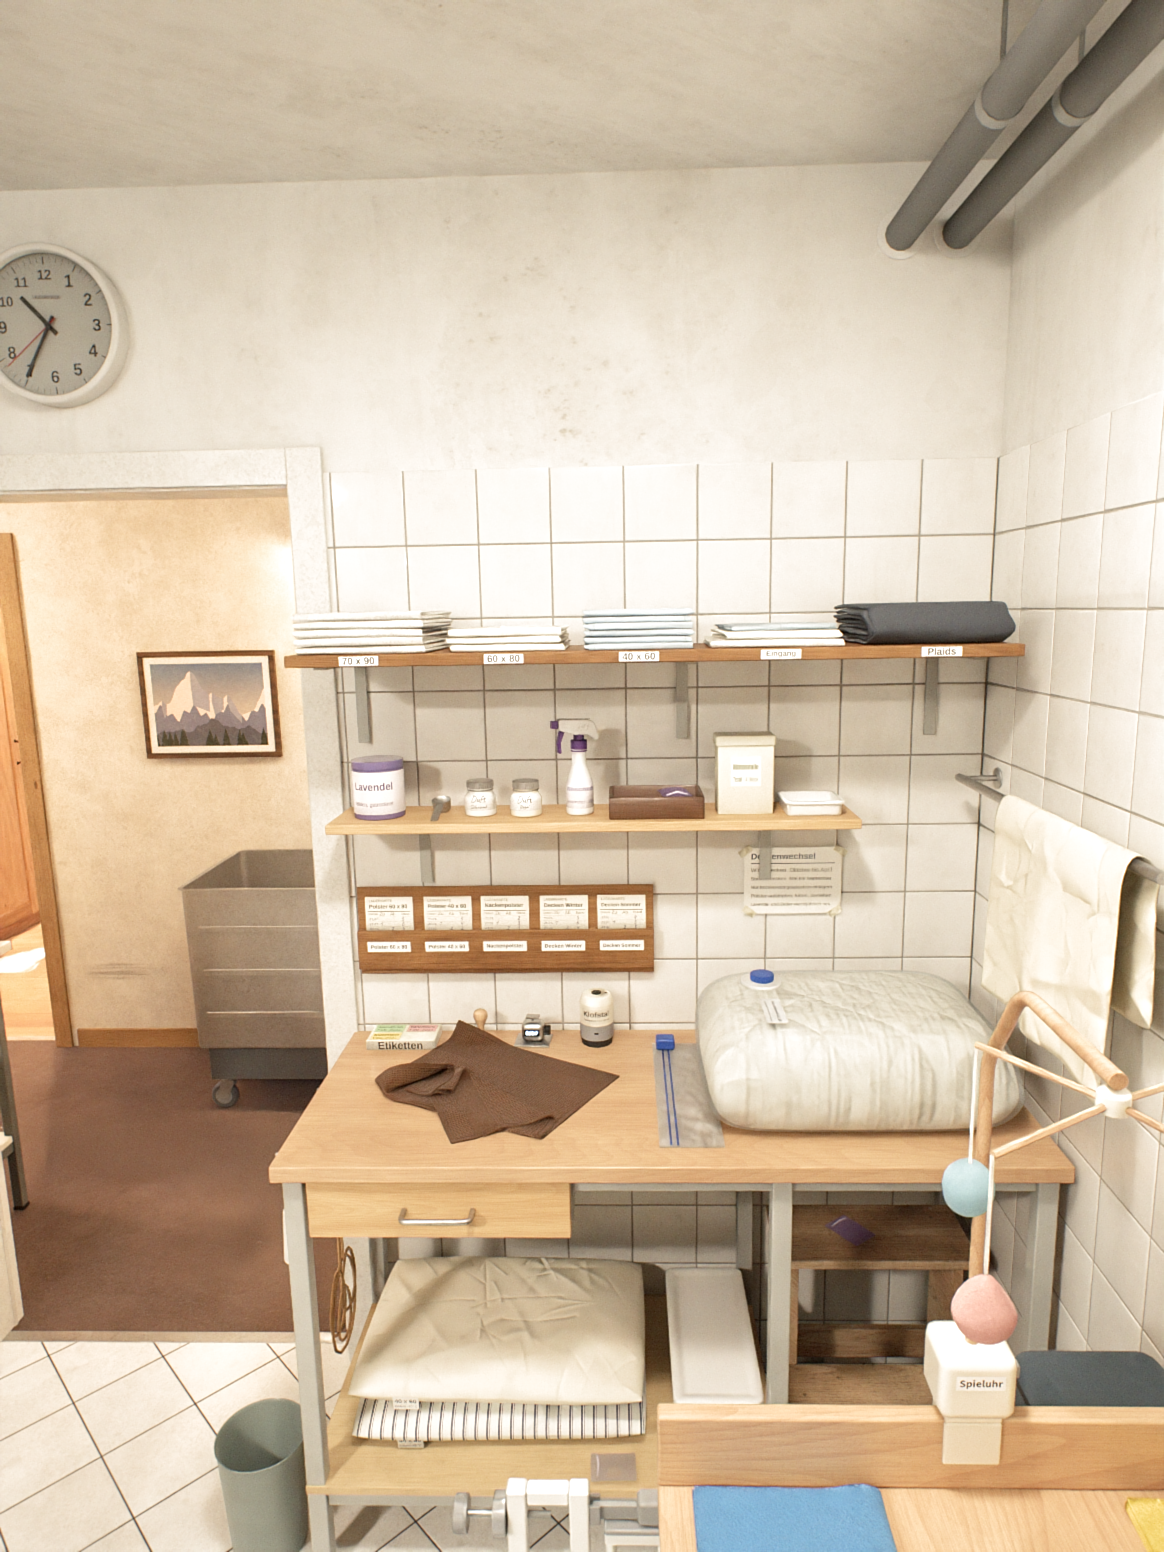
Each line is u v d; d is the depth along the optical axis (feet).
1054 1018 2.624
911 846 6.866
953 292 6.238
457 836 6.947
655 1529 3.772
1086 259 5.206
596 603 6.628
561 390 6.412
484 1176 5.413
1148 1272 4.667
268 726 12.611
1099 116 5.047
